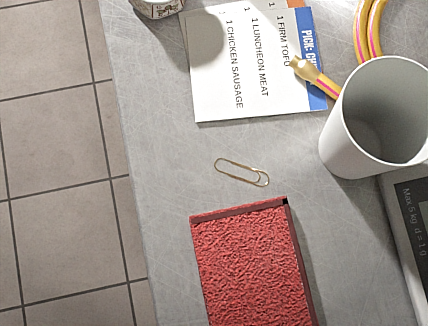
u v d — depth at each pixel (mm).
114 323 1479
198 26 729
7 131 1589
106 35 727
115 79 713
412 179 670
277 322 635
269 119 708
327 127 636
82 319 1478
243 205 667
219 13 737
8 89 1618
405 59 575
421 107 609
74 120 1604
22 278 1497
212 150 696
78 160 1577
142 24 732
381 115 676
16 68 1634
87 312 1483
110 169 1575
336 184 691
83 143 1589
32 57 1644
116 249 1524
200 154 694
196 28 728
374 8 737
